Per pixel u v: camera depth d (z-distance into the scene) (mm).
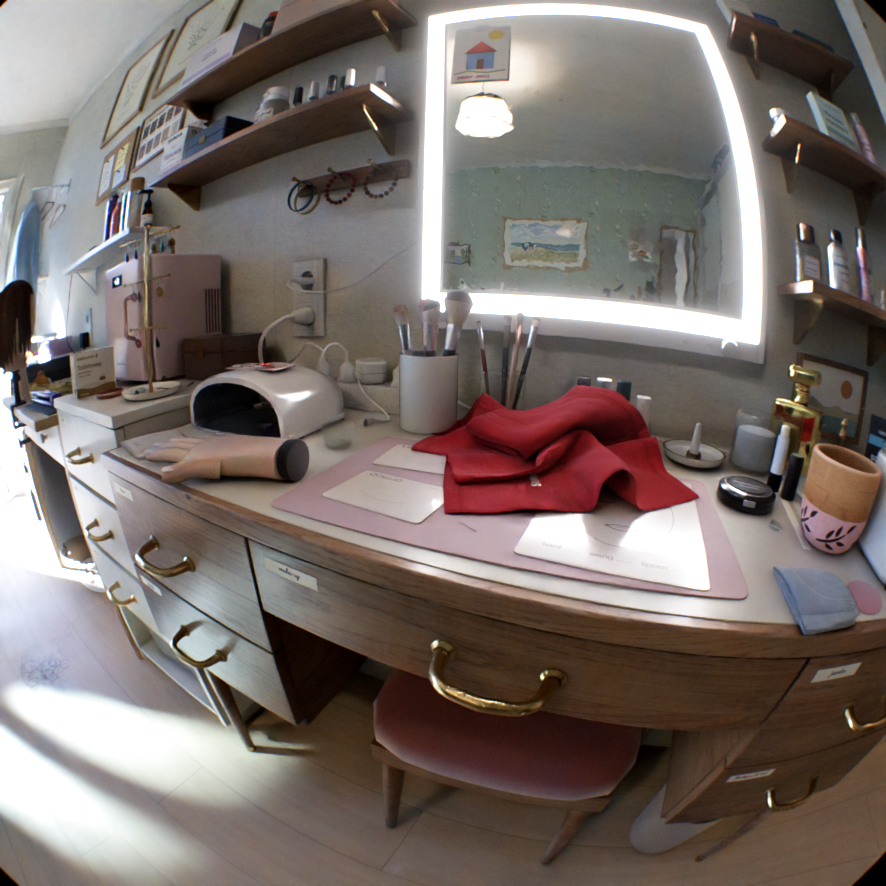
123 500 479
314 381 596
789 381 494
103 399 627
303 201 753
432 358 550
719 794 228
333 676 522
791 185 377
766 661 194
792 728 186
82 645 894
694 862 330
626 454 462
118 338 729
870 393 413
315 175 726
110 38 644
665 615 227
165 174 708
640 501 371
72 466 681
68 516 1330
